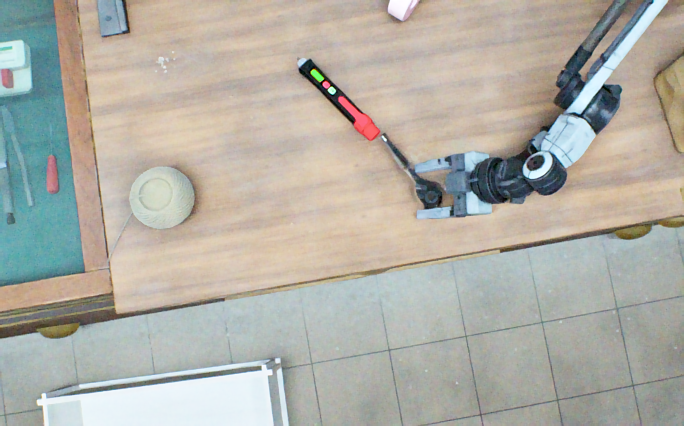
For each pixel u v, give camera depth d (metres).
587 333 1.890
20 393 1.875
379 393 1.872
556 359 1.881
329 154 1.019
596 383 1.872
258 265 0.998
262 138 1.023
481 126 1.024
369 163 1.017
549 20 1.045
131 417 1.853
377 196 1.011
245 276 0.996
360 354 1.885
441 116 1.026
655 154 1.017
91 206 1.011
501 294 1.905
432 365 1.881
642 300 1.901
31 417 1.866
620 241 1.922
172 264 0.999
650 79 1.032
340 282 1.911
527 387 1.872
